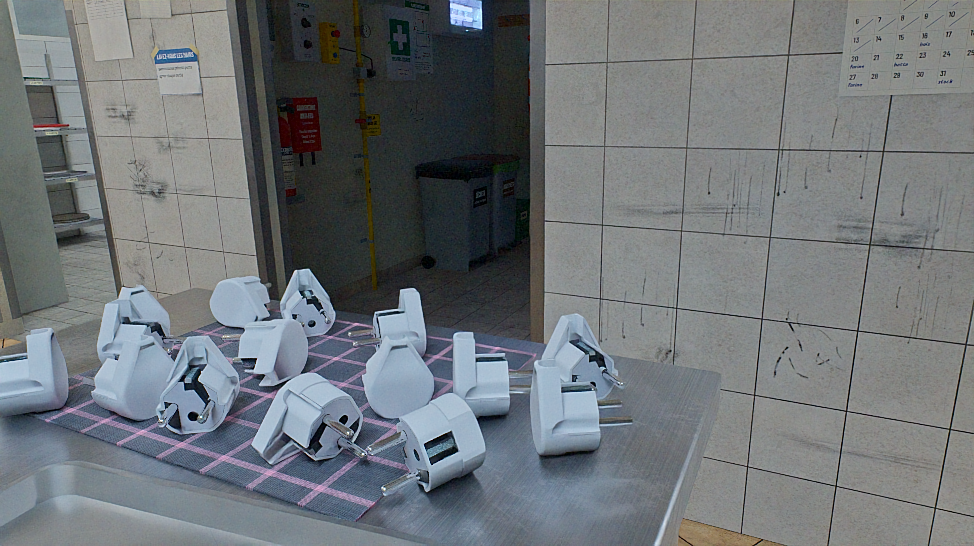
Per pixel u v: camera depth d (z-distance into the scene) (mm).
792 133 1425
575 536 381
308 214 3421
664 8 1478
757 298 1544
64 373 566
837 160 1400
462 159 4538
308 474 445
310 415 442
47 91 5334
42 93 5302
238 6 2034
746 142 1471
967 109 1279
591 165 1644
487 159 4459
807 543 1638
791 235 1477
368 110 3783
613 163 1618
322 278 3572
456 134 4729
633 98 1557
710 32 1448
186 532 388
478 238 4315
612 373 536
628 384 577
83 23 2357
